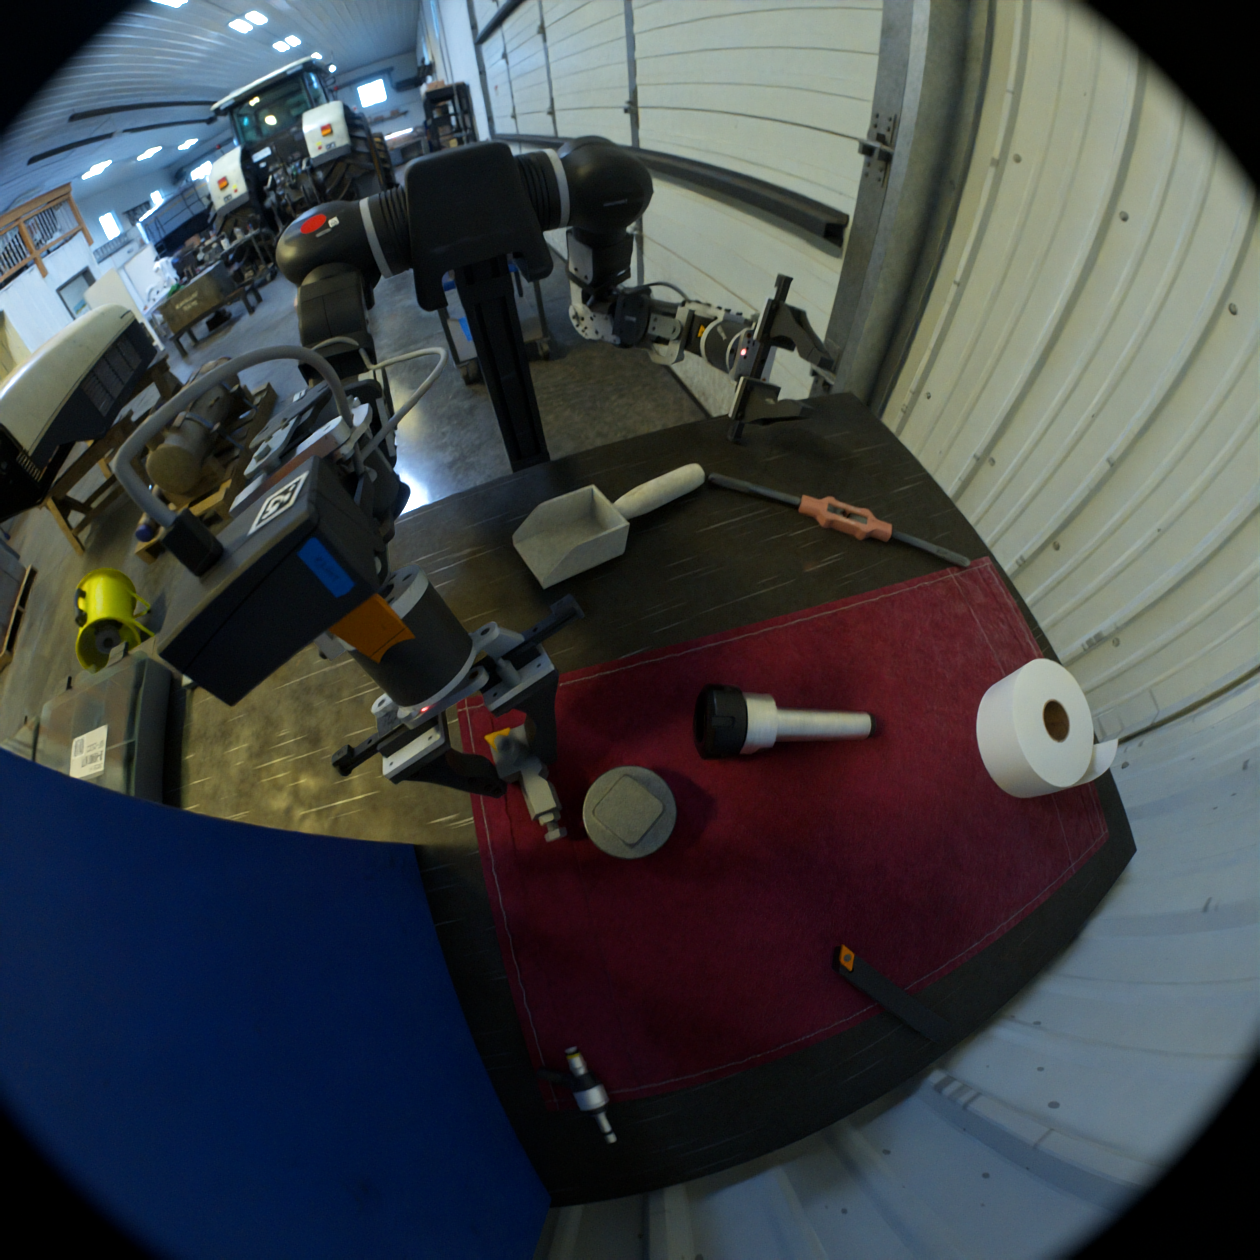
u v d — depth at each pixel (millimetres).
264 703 347
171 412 81
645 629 357
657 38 708
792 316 325
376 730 332
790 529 394
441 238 330
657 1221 134
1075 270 333
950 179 438
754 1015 223
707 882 269
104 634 1256
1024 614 337
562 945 255
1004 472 702
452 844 290
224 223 3799
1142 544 425
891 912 243
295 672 360
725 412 1670
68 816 61
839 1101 182
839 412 471
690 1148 177
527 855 284
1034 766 231
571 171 319
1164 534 374
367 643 187
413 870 272
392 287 3061
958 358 694
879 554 377
